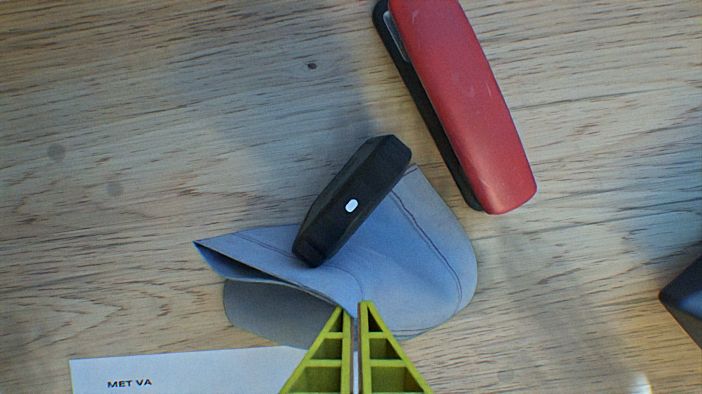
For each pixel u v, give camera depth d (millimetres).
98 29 297
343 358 138
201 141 305
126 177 307
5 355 317
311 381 138
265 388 323
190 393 323
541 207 315
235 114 304
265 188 310
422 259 299
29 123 302
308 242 183
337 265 195
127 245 311
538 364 327
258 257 207
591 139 311
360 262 211
